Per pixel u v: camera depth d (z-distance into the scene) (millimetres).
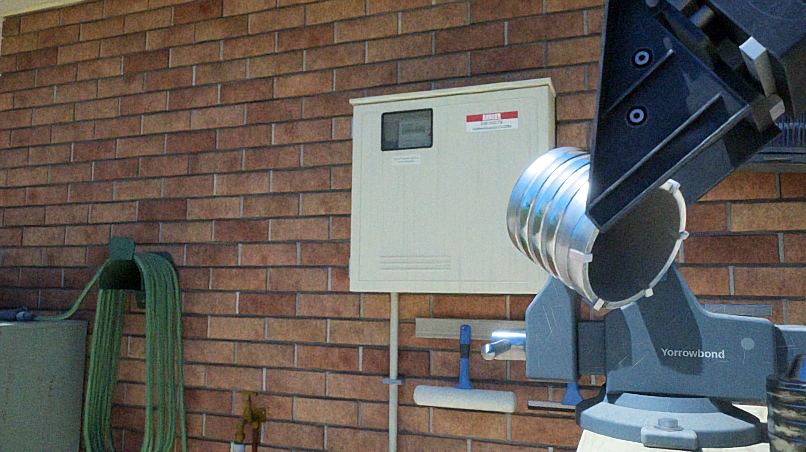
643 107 249
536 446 1757
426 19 2015
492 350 457
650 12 250
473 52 1947
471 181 1750
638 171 249
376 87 2062
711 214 1657
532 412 1772
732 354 443
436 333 1869
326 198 2074
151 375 2067
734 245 1630
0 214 2613
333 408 1980
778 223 1599
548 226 283
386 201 1835
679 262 1675
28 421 2121
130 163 2391
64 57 2579
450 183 1771
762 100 248
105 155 2442
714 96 234
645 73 246
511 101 1734
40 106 2611
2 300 2554
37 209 2538
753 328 440
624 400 462
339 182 2063
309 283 2059
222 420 2122
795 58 214
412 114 2010
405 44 2033
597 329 488
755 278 1603
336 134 2084
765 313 443
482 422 1811
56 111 2562
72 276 2432
